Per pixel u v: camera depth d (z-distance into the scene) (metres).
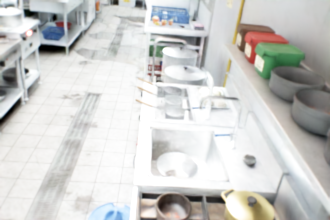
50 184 2.416
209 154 1.855
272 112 0.951
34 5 4.619
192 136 1.827
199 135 1.825
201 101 1.534
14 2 4.553
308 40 1.277
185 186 1.379
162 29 3.471
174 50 3.122
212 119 1.948
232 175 1.480
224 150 1.658
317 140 0.830
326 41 1.146
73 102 3.619
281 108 0.982
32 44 3.550
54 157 2.709
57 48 5.233
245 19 2.148
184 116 1.964
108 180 2.513
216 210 1.351
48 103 3.540
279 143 1.475
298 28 1.371
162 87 2.356
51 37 4.929
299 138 0.830
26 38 3.356
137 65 4.915
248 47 1.352
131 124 3.309
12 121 3.143
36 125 3.121
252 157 1.572
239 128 1.900
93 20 7.206
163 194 1.222
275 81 1.024
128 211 1.771
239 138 1.780
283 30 1.524
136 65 4.911
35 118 3.234
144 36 6.461
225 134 1.707
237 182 1.440
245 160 1.563
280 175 1.365
